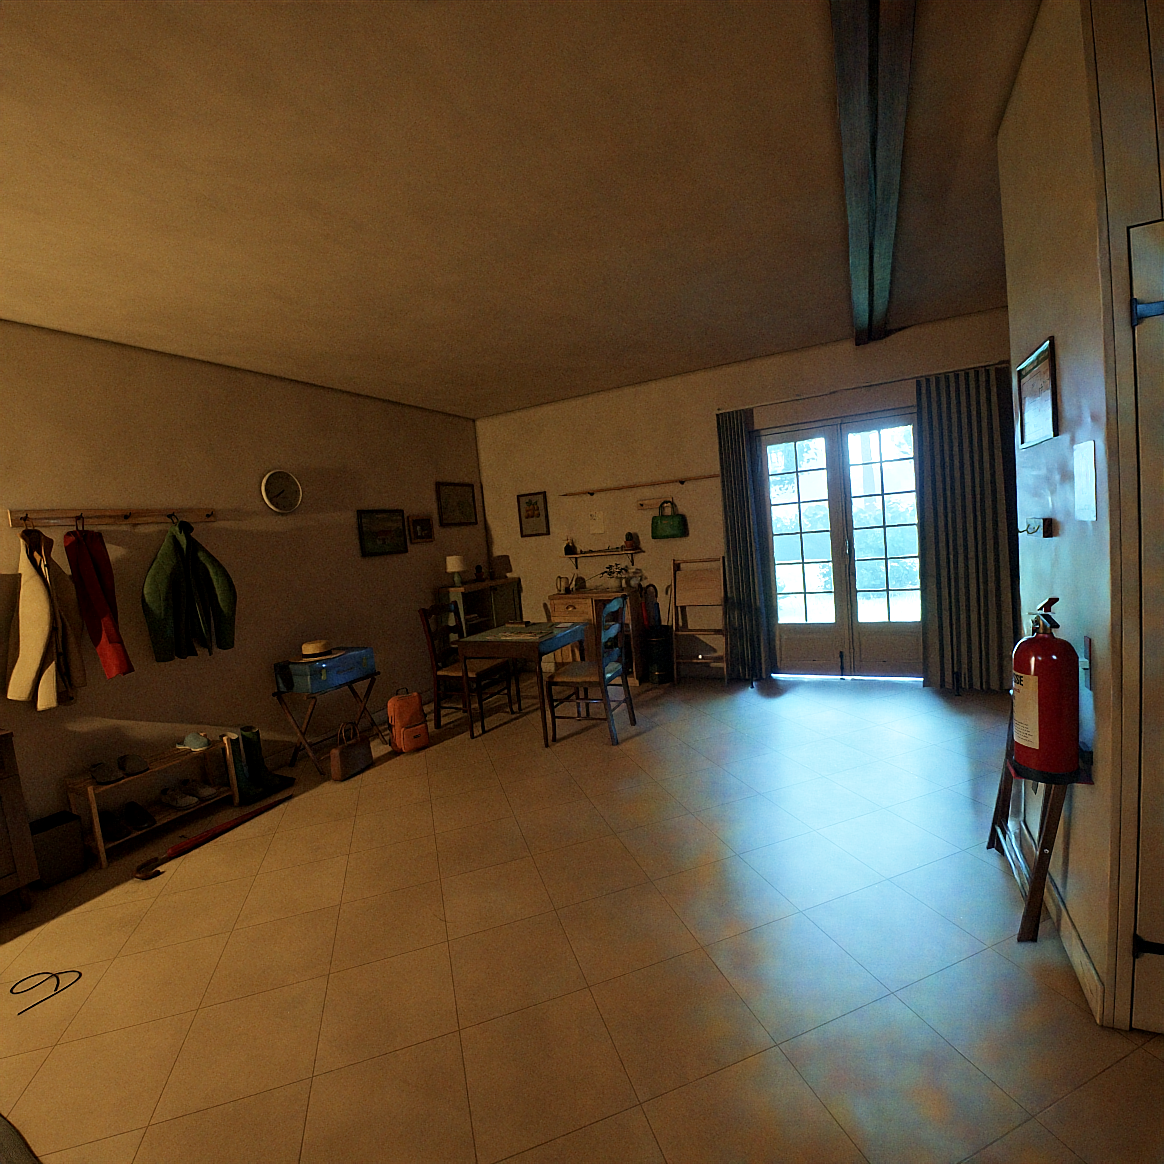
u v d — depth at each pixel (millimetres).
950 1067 1326
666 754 3440
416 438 5126
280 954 1955
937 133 1923
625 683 3990
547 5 1331
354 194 1998
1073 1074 1265
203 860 2640
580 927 1976
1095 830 1422
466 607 5601
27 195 1777
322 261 2438
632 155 1932
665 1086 1363
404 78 1509
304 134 1676
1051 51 1367
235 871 2523
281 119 1605
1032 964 1600
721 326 3759
